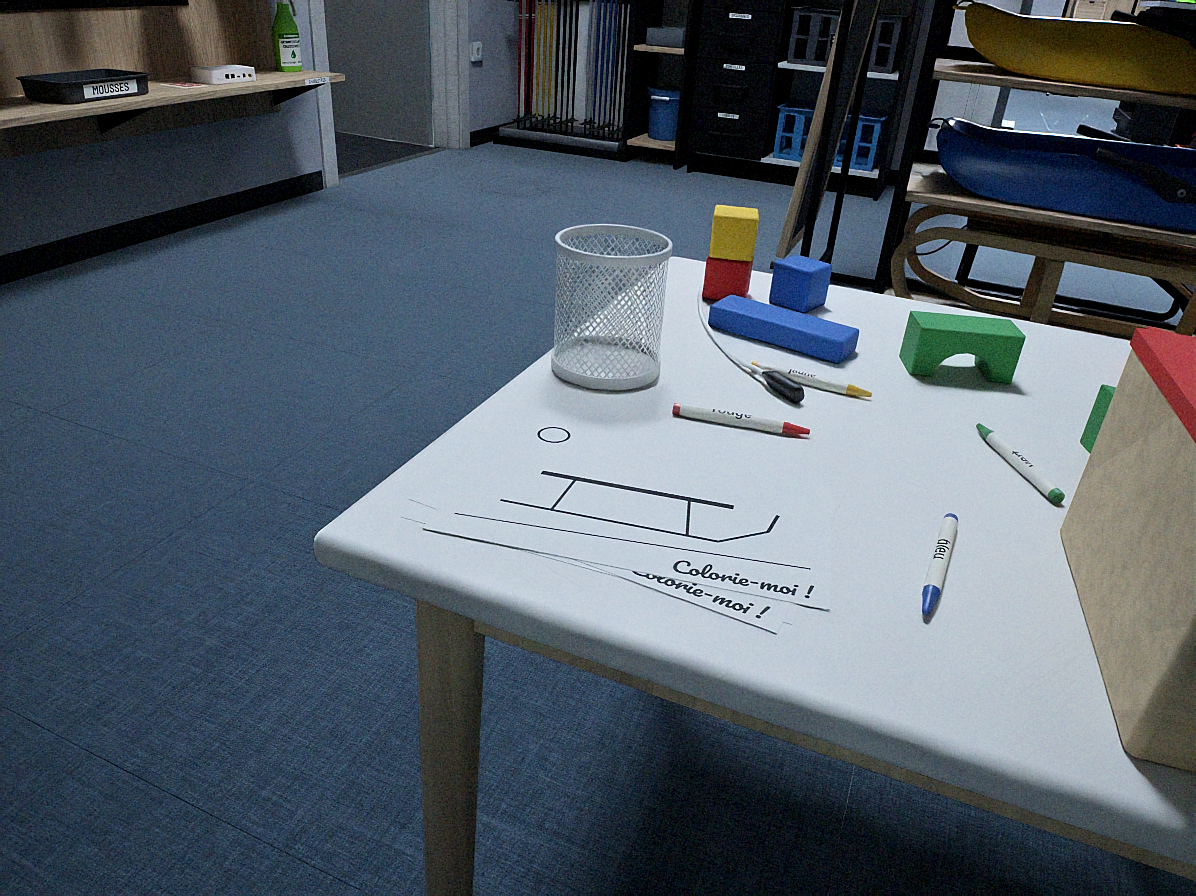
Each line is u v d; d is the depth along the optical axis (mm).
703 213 3100
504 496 469
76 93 1907
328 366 1768
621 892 791
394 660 1039
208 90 2191
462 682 495
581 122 4212
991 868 832
